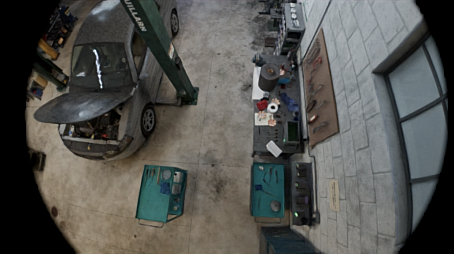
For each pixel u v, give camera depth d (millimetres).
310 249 1926
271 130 2928
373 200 1176
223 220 3242
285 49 3392
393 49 1061
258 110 3056
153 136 3829
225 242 3106
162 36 2401
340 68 1784
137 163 3628
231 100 4104
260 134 2907
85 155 2983
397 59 1128
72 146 3022
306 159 2638
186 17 5071
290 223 3159
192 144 3757
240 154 3669
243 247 3071
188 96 3874
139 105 3232
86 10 5444
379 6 1166
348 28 1622
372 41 1277
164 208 2569
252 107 4034
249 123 3902
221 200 3368
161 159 3654
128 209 3306
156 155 3684
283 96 3113
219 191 3425
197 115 3986
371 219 1163
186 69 4421
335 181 1747
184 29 4900
